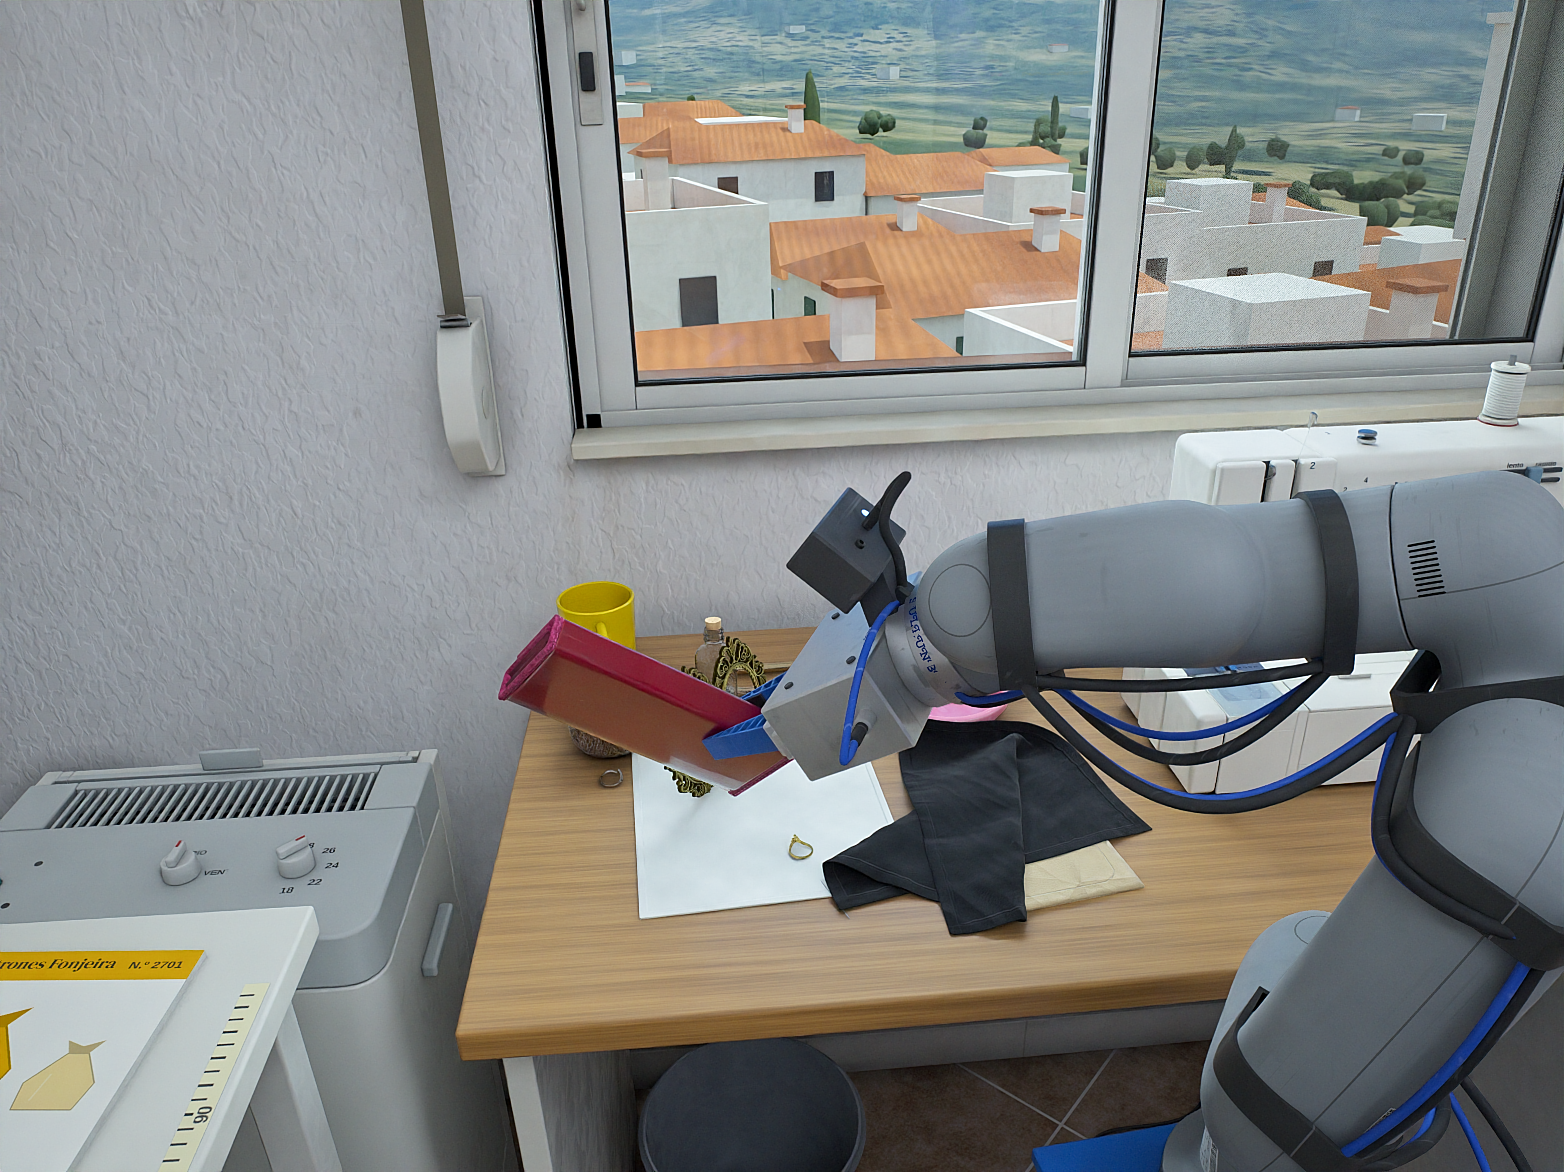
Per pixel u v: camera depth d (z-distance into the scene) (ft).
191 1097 2.041
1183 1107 5.017
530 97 3.429
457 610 4.142
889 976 2.547
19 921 2.973
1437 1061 1.502
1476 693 1.559
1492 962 1.402
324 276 3.605
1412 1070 1.521
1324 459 2.844
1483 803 1.390
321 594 4.073
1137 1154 2.639
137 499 3.869
